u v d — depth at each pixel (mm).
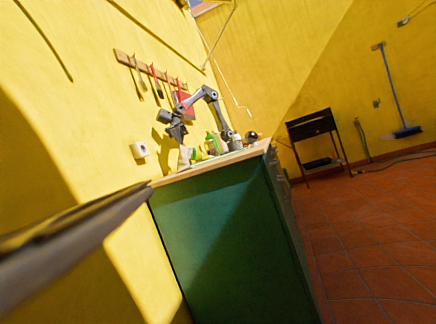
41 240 186
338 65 3067
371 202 1958
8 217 513
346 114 3124
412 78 2903
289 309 870
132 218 853
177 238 944
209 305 951
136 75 1231
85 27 958
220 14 3339
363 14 2934
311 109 3221
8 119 575
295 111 3274
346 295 1094
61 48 799
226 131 1374
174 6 2531
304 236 1774
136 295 752
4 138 554
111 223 262
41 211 565
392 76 2942
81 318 585
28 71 664
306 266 1099
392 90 2912
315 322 852
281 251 847
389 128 3024
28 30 723
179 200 919
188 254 942
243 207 859
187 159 1044
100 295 638
